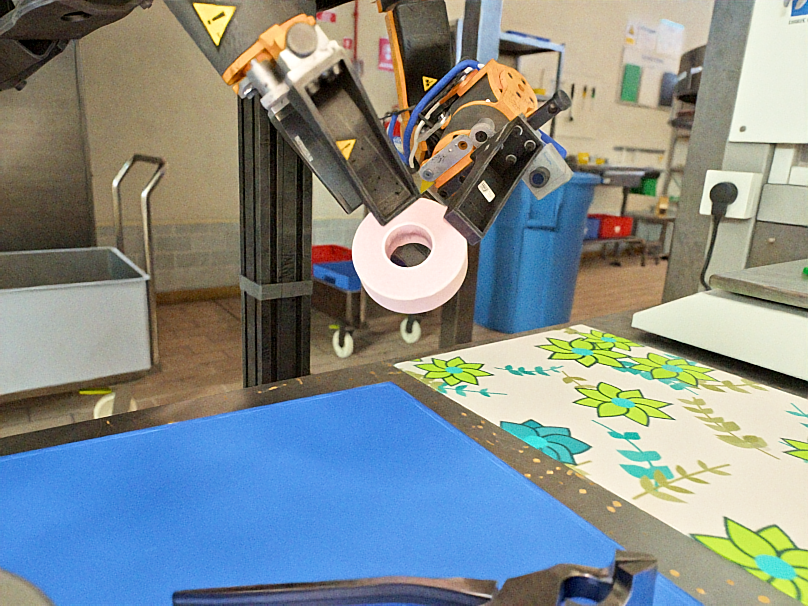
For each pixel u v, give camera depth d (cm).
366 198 27.7
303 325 65.0
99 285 169.4
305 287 63.8
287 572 26.4
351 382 48.2
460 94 47.8
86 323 169.7
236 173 333.6
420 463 36.1
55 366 167.4
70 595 24.4
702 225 147.7
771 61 88.9
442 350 57.1
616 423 43.2
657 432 42.2
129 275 196.0
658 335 64.7
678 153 600.4
